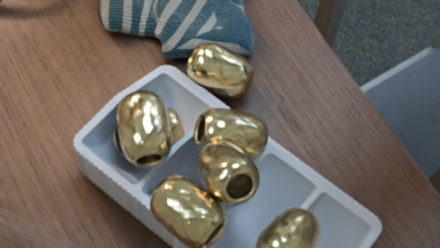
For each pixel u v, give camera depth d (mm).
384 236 720
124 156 704
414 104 1415
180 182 626
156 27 783
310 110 772
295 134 760
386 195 737
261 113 769
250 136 677
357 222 694
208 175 625
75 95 769
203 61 732
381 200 735
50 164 738
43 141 747
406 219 728
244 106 771
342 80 788
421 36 1772
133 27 790
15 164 736
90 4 815
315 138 759
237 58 744
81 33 800
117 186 677
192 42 772
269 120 766
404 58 1746
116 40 798
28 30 799
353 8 1798
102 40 797
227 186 645
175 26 775
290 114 769
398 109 1410
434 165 1366
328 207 703
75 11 810
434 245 718
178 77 746
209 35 776
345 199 701
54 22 804
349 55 1744
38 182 730
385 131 765
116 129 701
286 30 810
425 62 1453
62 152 743
